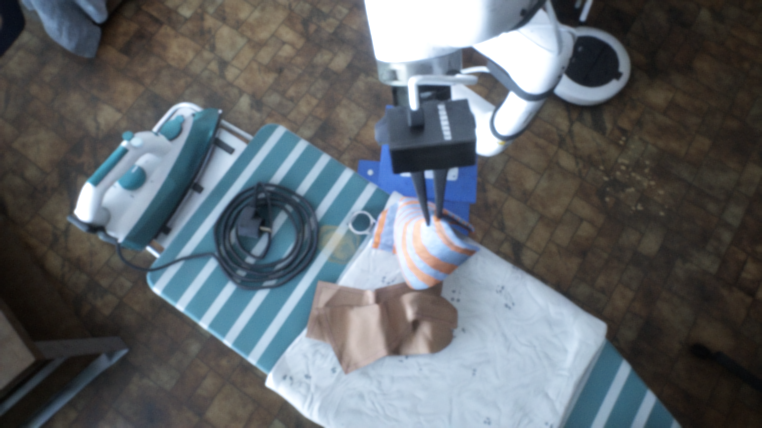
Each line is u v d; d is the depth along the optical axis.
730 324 1.587
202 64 1.876
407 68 0.379
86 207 0.660
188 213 0.797
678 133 1.778
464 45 0.364
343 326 0.719
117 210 0.710
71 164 1.762
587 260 1.649
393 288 0.739
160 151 0.719
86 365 1.413
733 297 1.611
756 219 1.685
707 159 1.749
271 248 0.762
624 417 0.689
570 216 1.693
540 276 1.635
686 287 1.621
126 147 0.672
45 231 1.693
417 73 0.379
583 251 1.658
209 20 1.932
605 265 1.644
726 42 1.884
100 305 1.619
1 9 1.947
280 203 0.783
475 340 0.718
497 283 0.740
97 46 1.840
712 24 1.907
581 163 1.748
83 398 1.538
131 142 0.670
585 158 1.754
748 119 1.792
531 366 0.708
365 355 0.696
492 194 1.718
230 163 0.821
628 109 1.807
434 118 0.343
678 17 1.918
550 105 1.815
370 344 0.694
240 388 1.542
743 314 1.595
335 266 0.753
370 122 1.801
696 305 1.604
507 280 0.739
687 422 1.505
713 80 1.838
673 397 1.526
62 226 1.697
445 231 0.486
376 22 0.377
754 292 1.615
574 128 1.788
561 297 0.735
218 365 1.562
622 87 1.748
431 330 0.689
